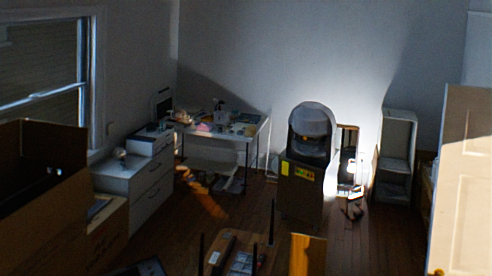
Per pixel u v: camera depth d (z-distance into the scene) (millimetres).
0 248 1434
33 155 1986
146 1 3318
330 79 3709
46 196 1662
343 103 3705
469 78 3224
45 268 1705
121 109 3085
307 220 2905
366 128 3684
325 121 2912
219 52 3903
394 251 2770
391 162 3519
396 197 3399
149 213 2963
